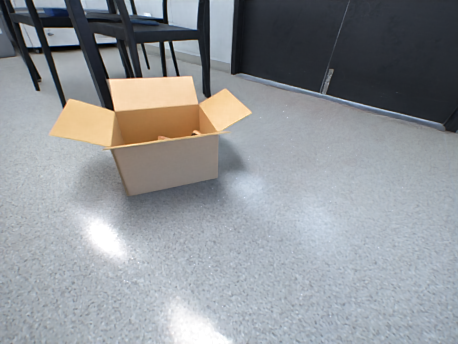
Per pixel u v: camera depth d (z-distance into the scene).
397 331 0.485
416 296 0.548
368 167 1.001
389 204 0.811
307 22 1.644
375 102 1.622
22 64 2.002
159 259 0.582
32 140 1.005
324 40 1.632
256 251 0.620
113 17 1.436
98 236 0.626
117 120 0.851
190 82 0.947
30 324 0.453
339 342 0.461
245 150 1.051
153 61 2.458
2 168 0.837
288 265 0.592
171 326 0.464
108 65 2.188
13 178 0.796
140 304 0.493
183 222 0.686
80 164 0.886
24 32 2.185
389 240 0.680
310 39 1.686
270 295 0.527
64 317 0.466
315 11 1.581
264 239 0.654
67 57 2.336
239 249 0.622
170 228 0.664
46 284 0.516
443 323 0.503
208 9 1.282
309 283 0.556
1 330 0.439
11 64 1.980
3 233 0.616
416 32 1.325
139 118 0.878
